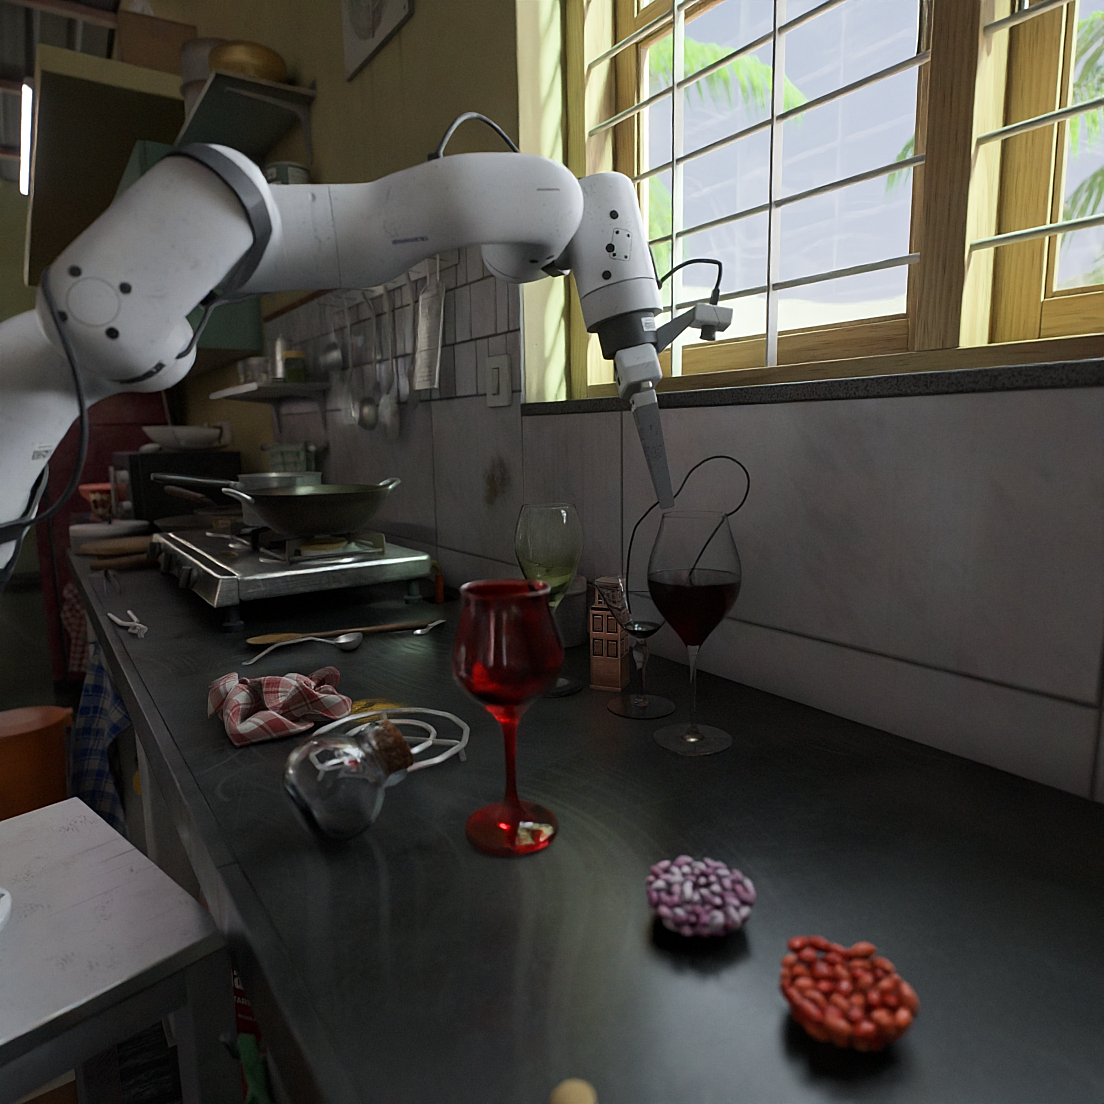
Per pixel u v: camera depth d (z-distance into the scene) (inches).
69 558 82.13
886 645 30.17
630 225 27.35
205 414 133.80
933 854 21.84
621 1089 14.22
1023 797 25.09
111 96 89.33
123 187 101.78
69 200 127.59
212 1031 24.85
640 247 27.56
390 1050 15.21
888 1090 14.09
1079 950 17.75
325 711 32.21
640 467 41.05
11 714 88.84
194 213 21.20
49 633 134.74
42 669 149.83
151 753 33.04
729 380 40.59
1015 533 25.81
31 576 244.20
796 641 33.75
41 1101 51.41
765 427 33.95
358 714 31.29
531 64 47.62
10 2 156.93
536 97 48.09
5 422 22.51
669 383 44.30
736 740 30.10
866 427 29.93
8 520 23.88
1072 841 22.39
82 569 72.91
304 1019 16.05
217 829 23.92
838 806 24.71
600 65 48.25
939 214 30.77
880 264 33.26
